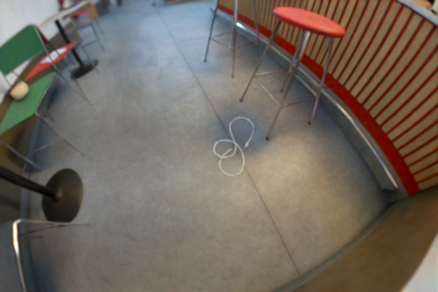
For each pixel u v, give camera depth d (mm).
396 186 544
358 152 883
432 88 326
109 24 2387
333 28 425
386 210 635
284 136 947
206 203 759
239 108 1058
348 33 624
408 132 511
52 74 674
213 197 774
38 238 581
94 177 816
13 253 208
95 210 719
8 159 614
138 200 760
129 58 1466
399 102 519
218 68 1293
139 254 623
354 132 882
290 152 892
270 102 1088
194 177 826
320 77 997
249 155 886
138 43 1658
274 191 783
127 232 674
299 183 799
